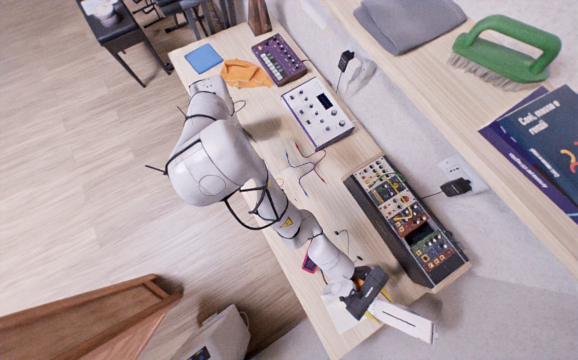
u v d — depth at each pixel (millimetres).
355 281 504
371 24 427
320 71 1046
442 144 645
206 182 241
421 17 423
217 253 1463
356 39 441
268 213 365
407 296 697
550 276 555
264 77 971
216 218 1539
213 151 233
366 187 714
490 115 363
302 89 905
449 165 611
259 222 772
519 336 511
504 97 375
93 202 1574
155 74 1954
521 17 377
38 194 1592
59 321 760
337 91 1001
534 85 383
